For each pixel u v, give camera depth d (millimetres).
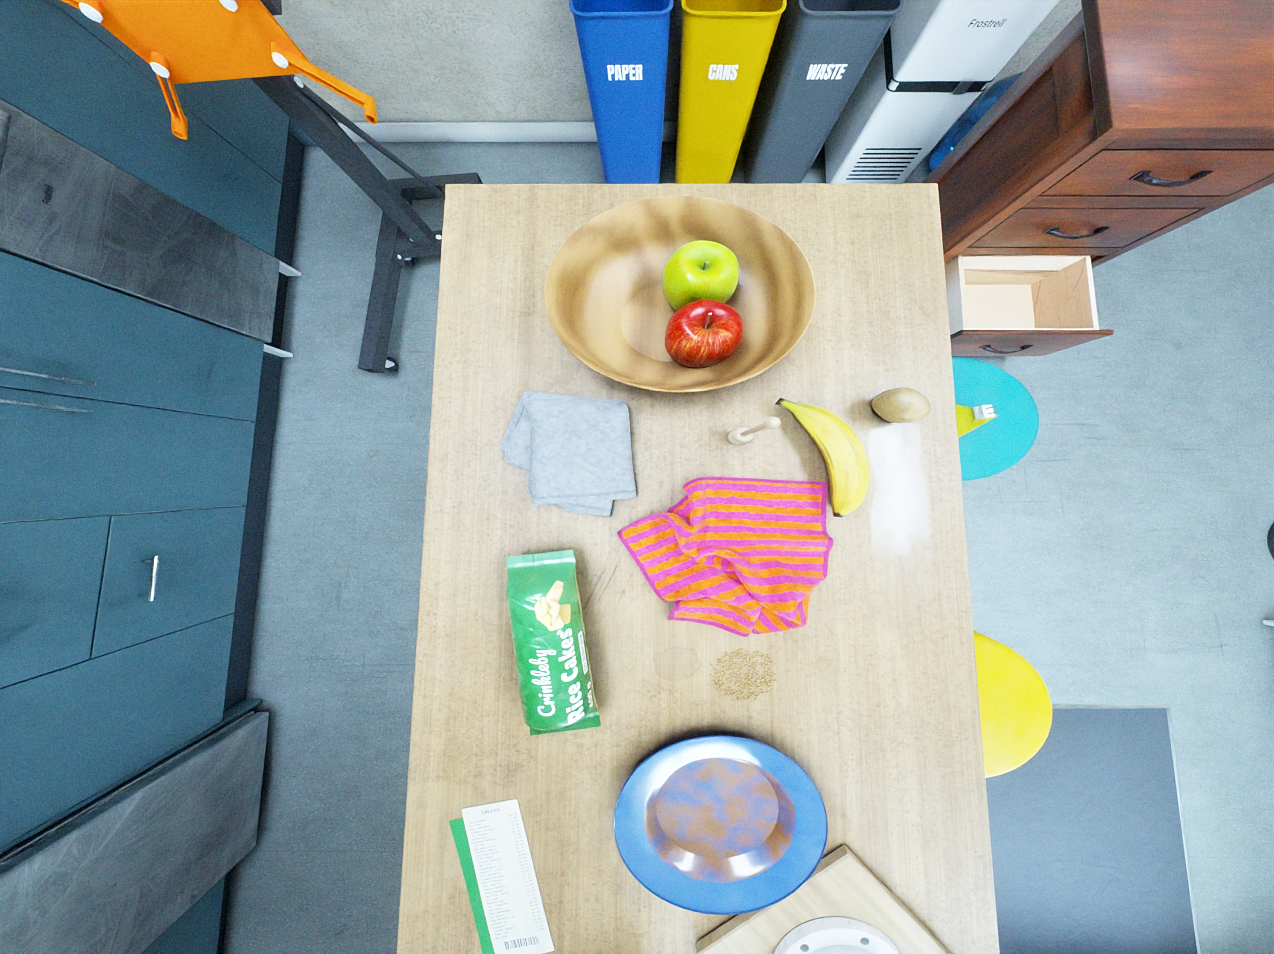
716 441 366
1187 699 1276
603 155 1271
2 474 770
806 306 312
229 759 1125
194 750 1068
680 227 343
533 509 360
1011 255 1111
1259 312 1413
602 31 908
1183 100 681
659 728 340
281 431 1384
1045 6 877
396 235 1305
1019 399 653
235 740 1141
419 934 324
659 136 1204
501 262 386
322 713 1284
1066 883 1217
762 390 371
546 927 323
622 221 327
